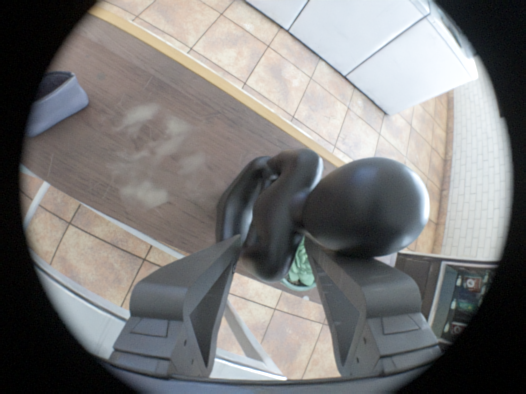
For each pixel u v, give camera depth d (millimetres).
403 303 62
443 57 1367
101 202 244
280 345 1370
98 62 260
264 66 1638
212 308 98
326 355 1496
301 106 1723
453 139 2562
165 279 73
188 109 303
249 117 339
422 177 2276
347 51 1700
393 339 54
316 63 1866
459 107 2661
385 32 1425
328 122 1814
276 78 1666
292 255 114
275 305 1400
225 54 1519
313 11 1510
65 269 968
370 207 71
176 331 60
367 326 61
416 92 1745
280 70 1694
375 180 73
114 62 269
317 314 1515
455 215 2141
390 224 69
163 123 286
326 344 1509
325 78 1881
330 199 82
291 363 1380
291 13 1592
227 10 1582
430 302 1230
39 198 816
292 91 1709
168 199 276
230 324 509
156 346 55
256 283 1372
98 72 259
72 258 992
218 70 1479
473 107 2447
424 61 1473
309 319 1486
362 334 64
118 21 276
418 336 54
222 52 1512
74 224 1022
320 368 1461
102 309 237
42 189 827
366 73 1809
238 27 1599
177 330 60
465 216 2033
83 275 1002
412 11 1201
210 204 296
